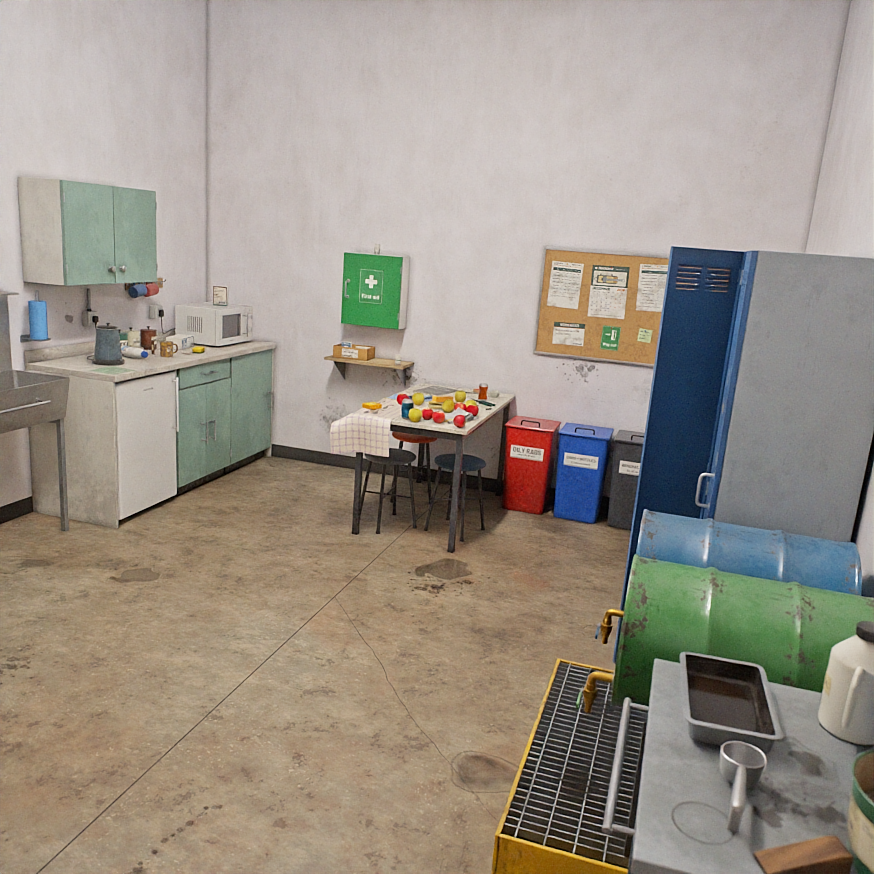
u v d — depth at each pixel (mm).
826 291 2459
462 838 2458
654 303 5246
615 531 5248
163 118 5463
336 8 5467
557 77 5141
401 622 3799
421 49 5357
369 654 3490
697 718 1558
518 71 5204
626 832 1321
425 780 2708
